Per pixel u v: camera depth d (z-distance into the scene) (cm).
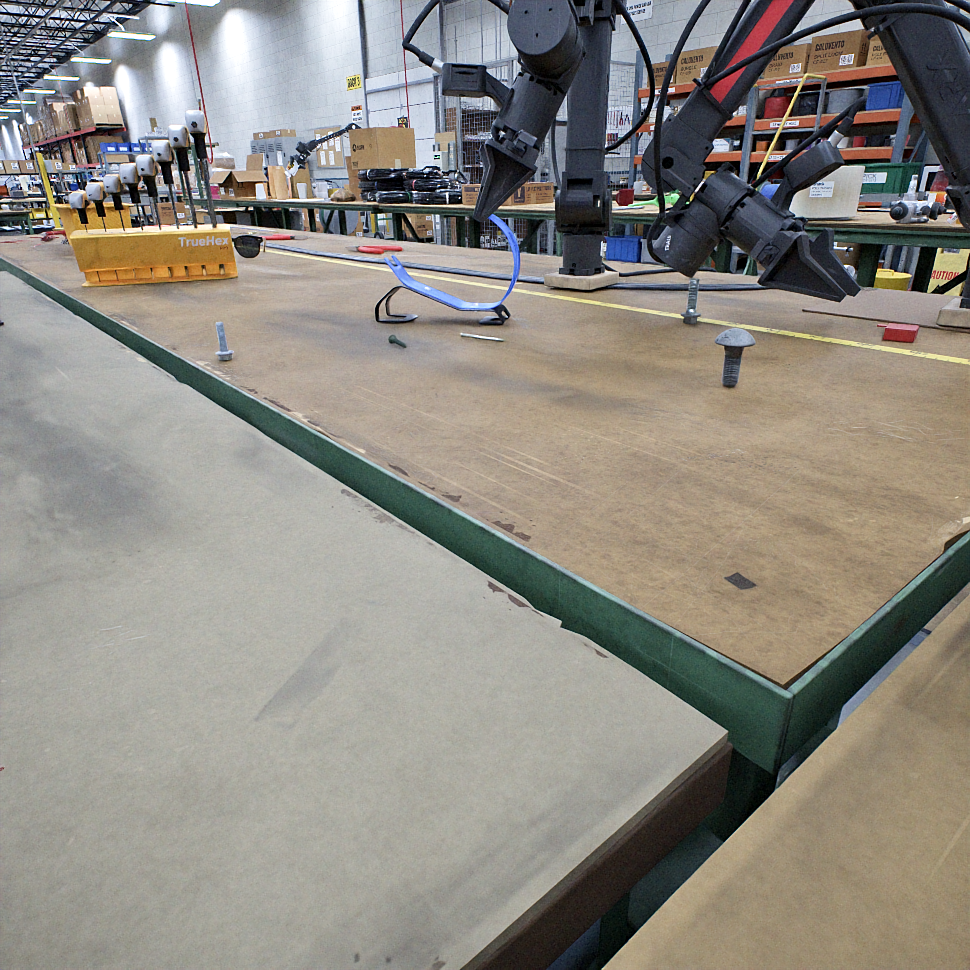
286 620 28.1
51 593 30.4
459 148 840.8
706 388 56.7
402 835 18.8
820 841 18.4
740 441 45.5
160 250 123.1
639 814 19.5
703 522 35.2
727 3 747.6
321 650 26.3
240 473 42.4
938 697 23.3
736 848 18.3
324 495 39.2
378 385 59.6
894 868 17.6
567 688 24.1
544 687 24.1
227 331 82.4
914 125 646.9
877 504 36.6
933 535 33.4
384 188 481.8
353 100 1349.4
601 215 98.4
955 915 16.5
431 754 21.5
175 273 128.2
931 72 66.2
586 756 21.2
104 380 63.1
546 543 33.5
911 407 51.1
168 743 22.1
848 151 638.6
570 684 24.3
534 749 21.6
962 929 16.2
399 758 21.3
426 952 16.0
